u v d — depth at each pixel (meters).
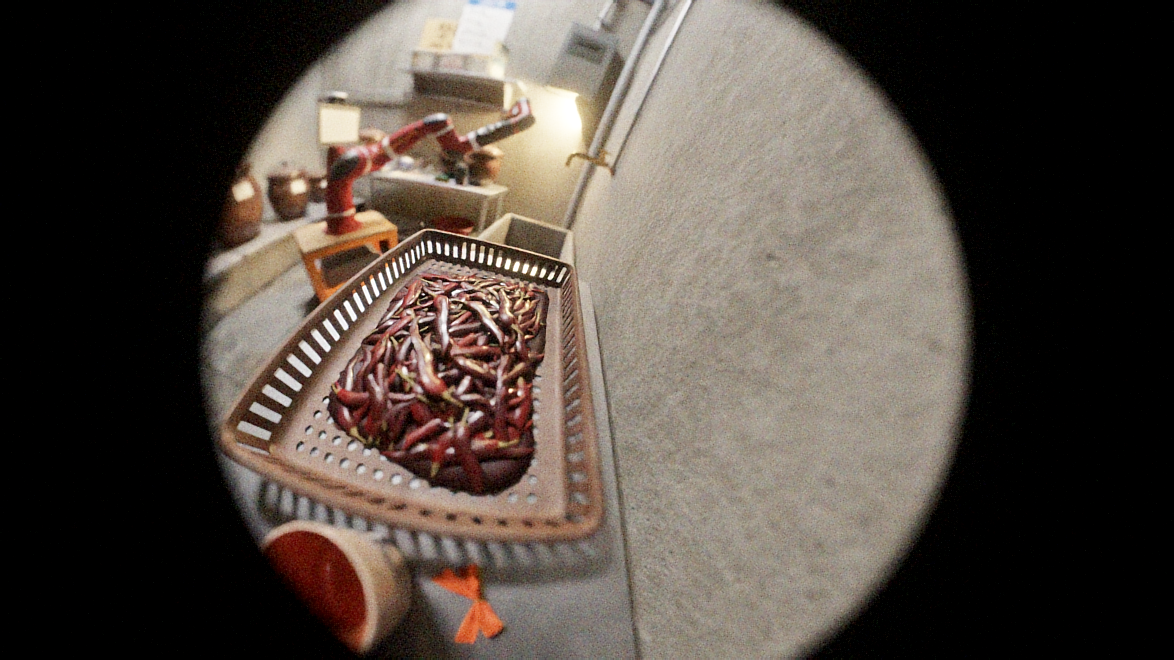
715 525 0.121
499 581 0.113
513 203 1.568
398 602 0.058
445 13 0.479
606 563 0.149
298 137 0.600
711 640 0.070
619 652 0.087
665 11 0.581
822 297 0.095
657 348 0.265
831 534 0.054
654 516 0.183
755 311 0.144
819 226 0.096
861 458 0.056
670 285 0.266
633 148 0.566
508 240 1.195
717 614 0.080
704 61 0.226
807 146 0.095
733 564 0.094
